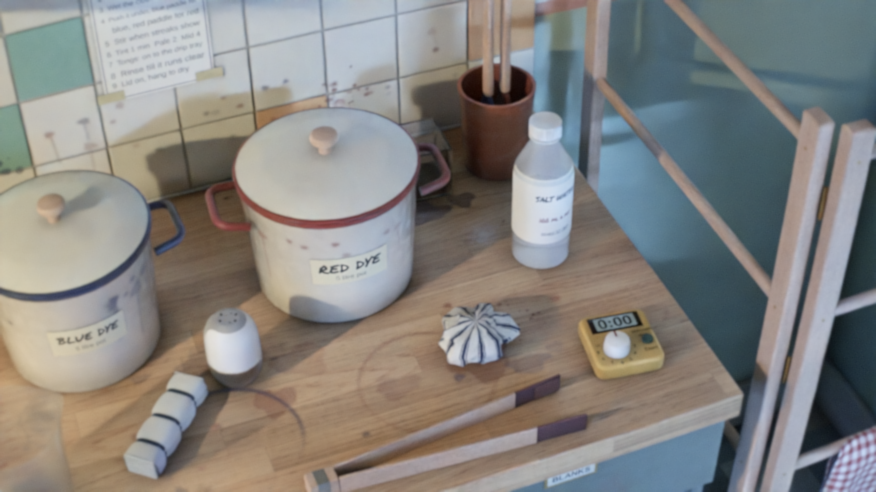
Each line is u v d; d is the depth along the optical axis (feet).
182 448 4.971
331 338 5.405
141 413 5.101
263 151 5.339
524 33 6.261
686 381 5.211
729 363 8.529
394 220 5.246
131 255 4.925
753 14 6.757
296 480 4.860
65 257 4.870
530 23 6.238
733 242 5.385
